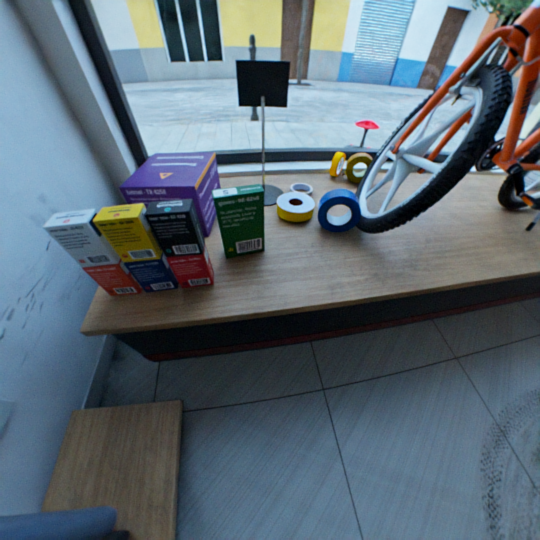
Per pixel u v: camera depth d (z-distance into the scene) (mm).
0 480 347
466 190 969
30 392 439
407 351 798
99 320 465
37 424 441
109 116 709
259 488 531
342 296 532
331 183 927
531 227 745
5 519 202
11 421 388
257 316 510
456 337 837
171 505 423
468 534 462
